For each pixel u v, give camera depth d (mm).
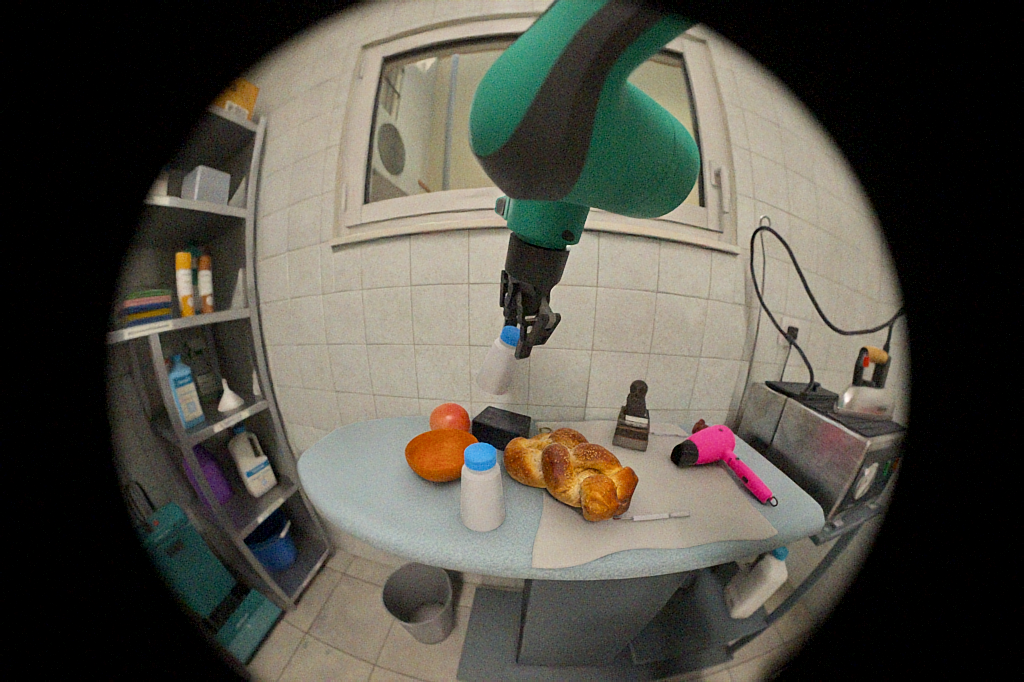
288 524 786
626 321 557
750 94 296
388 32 337
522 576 247
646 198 139
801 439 322
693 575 562
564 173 106
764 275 423
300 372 700
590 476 306
